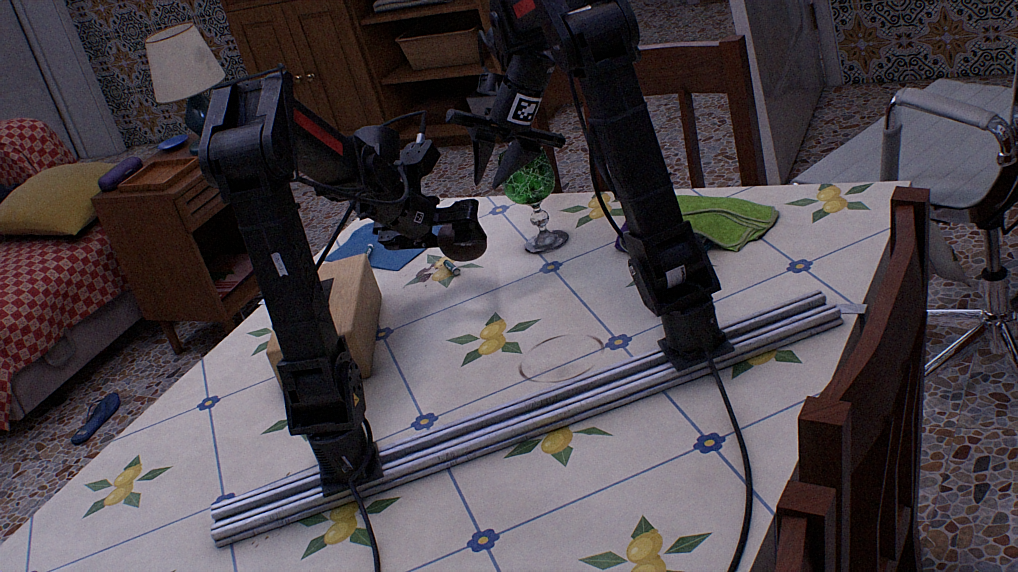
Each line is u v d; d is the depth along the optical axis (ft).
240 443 4.885
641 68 6.180
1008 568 6.269
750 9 10.342
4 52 18.621
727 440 4.009
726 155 12.142
